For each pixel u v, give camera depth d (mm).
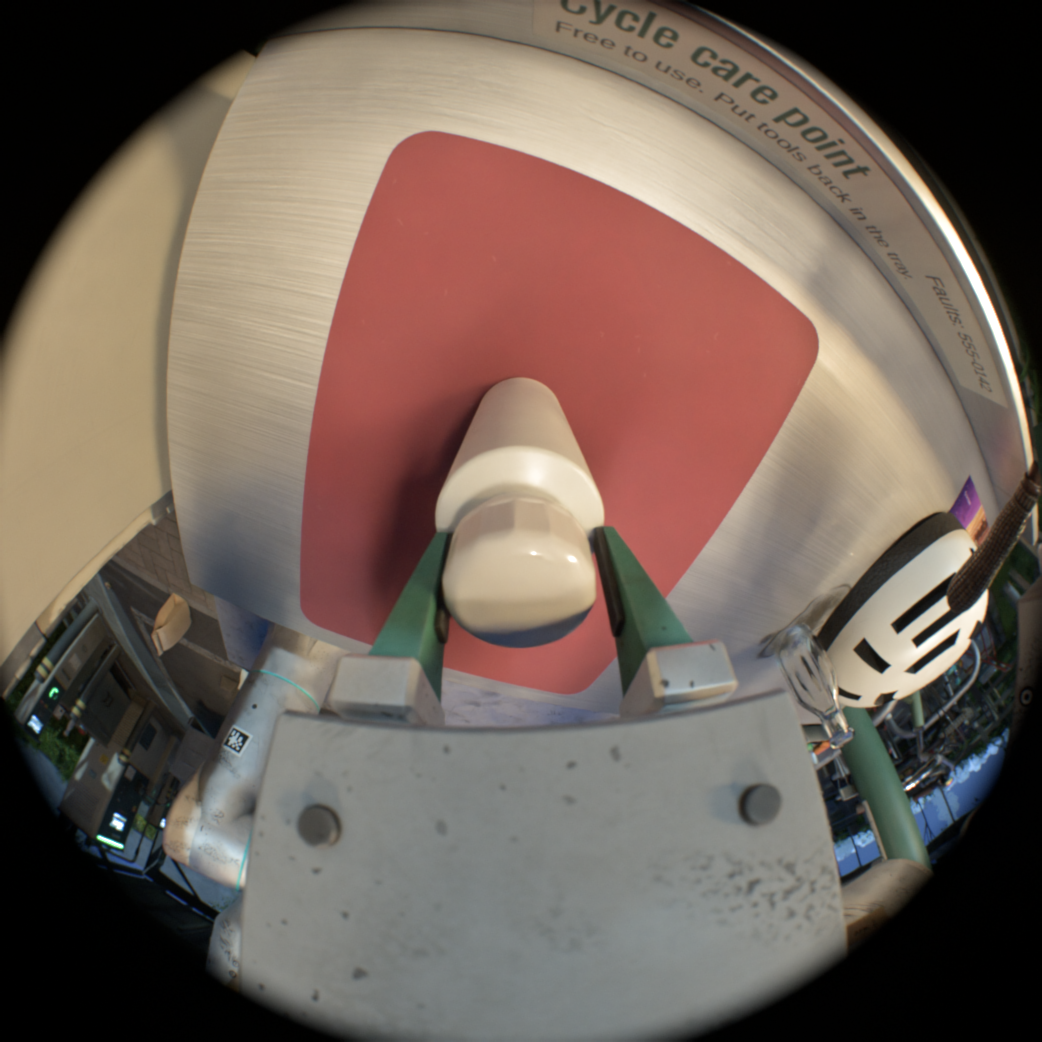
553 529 79
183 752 1649
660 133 121
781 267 156
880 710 732
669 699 58
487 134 127
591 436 218
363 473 232
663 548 261
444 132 123
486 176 140
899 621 309
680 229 151
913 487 229
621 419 212
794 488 236
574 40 77
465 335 188
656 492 237
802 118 66
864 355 176
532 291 175
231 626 562
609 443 220
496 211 151
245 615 542
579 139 128
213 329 177
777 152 104
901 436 205
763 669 358
